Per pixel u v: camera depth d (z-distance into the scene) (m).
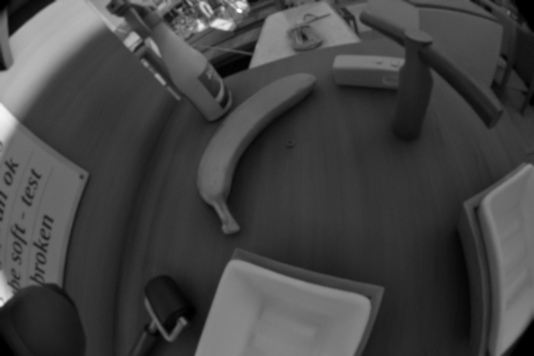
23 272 0.070
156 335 0.130
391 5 0.552
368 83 0.178
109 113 0.242
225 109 0.261
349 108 0.181
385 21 0.090
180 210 0.217
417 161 0.126
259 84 0.273
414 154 0.130
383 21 0.091
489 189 0.059
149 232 0.225
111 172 0.246
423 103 0.100
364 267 0.113
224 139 0.185
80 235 0.180
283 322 0.096
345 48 0.236
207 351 0.083
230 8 4.785
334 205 0.145
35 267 0.093
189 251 0.183
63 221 0.154
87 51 0.179
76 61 0.165
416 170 0.124
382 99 0.168
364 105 0.175
